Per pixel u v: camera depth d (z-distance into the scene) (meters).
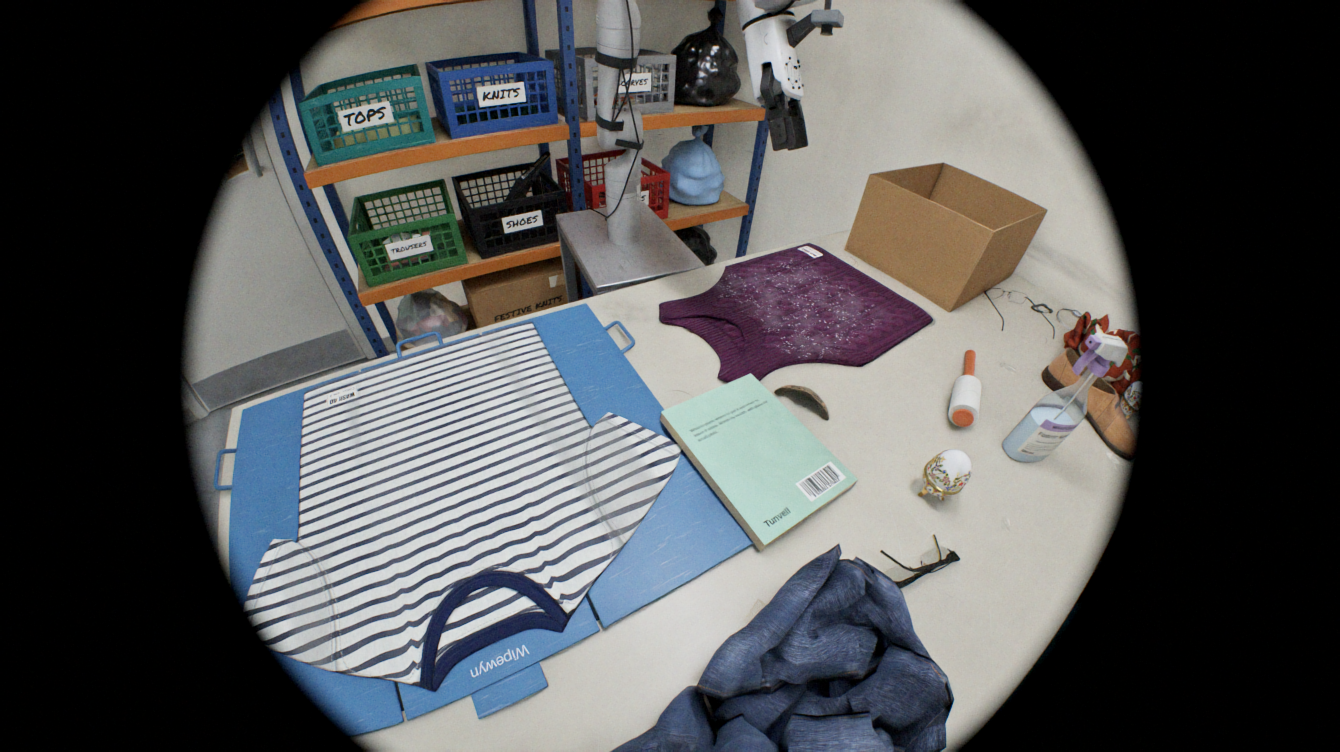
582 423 0.667
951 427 0.704
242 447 0.596
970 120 1.108
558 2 1.118
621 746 0.320
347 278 1.313
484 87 1.186
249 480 0.556
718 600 0.496
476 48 1.424
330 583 0.463
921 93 1.204
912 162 1.325
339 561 0.484
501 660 0.428
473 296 1.647
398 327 1.701
